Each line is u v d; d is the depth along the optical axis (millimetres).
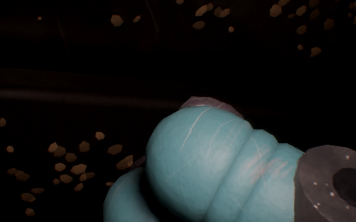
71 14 262
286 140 302
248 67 307
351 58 322
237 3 281
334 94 335
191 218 71
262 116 288
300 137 303
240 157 68
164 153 70
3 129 252
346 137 313
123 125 268
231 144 68
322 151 71
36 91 248
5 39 261
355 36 313
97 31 271
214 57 297
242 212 68
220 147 68
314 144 309
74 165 275
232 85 311
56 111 254
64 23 264
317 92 330
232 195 67
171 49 288
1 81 245
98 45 276
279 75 315
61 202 287
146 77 294
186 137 69
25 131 256
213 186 68
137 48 282
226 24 287
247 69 307
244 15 287
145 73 292
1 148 258
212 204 69
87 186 285
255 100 289
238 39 294
